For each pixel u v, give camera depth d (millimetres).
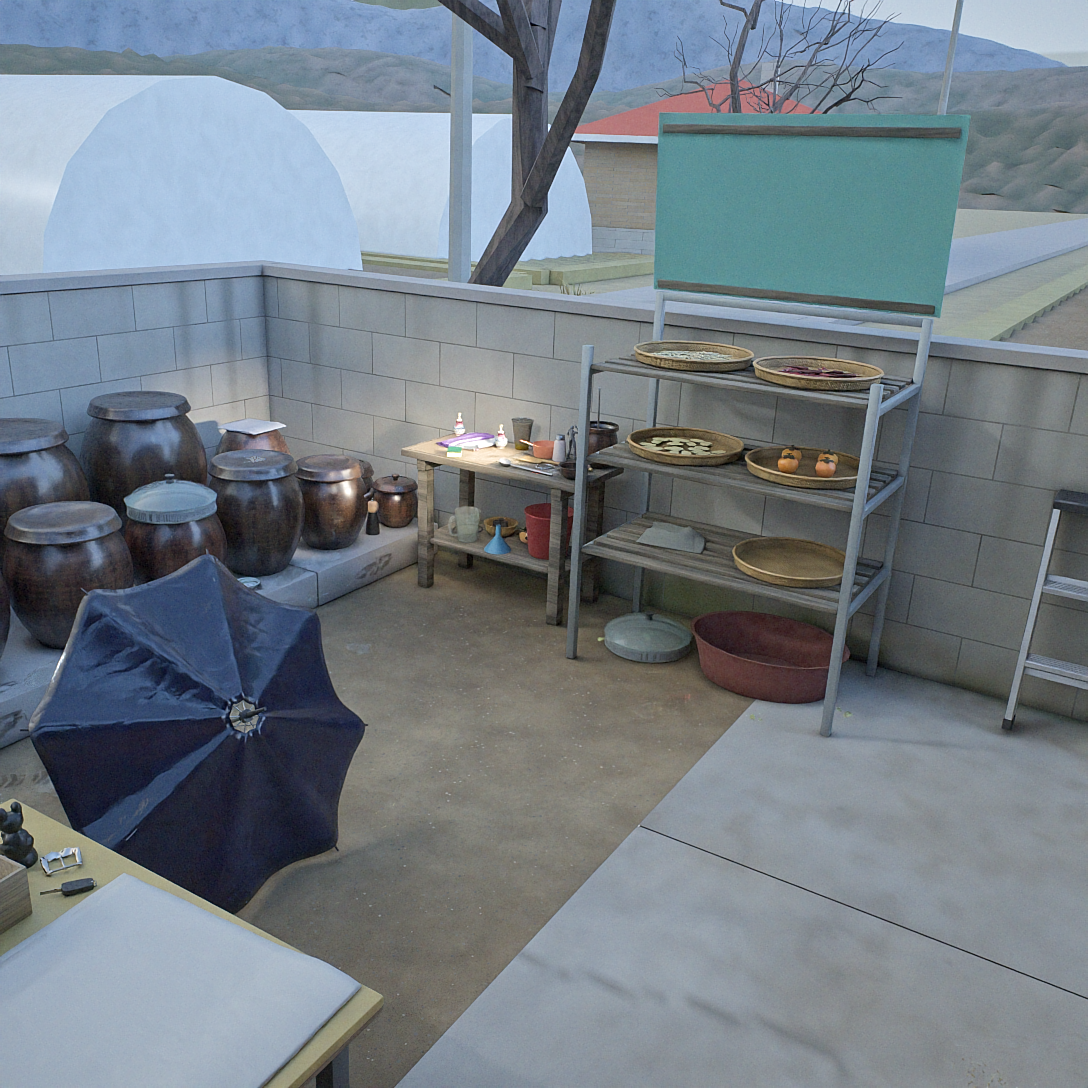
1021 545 3571
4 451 3639
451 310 4547
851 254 3517
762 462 3642
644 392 4163
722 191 3664
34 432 3754
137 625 2508
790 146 3495
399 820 2910
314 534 4383
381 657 3860
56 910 1894
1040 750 3417
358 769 3147
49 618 3354
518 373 4452
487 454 4299
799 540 3820
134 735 2400
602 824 2931
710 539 3916
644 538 3879
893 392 3328
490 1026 2224
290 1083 1564
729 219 3691
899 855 2850
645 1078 2116
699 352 3759
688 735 3416
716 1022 2262
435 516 4909
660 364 3507
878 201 3408
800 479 3353
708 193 3697
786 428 3895
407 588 4489
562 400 4373
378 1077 2097
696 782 3145
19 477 3673
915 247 3401
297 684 2784
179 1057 1586
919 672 3878
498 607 4346
